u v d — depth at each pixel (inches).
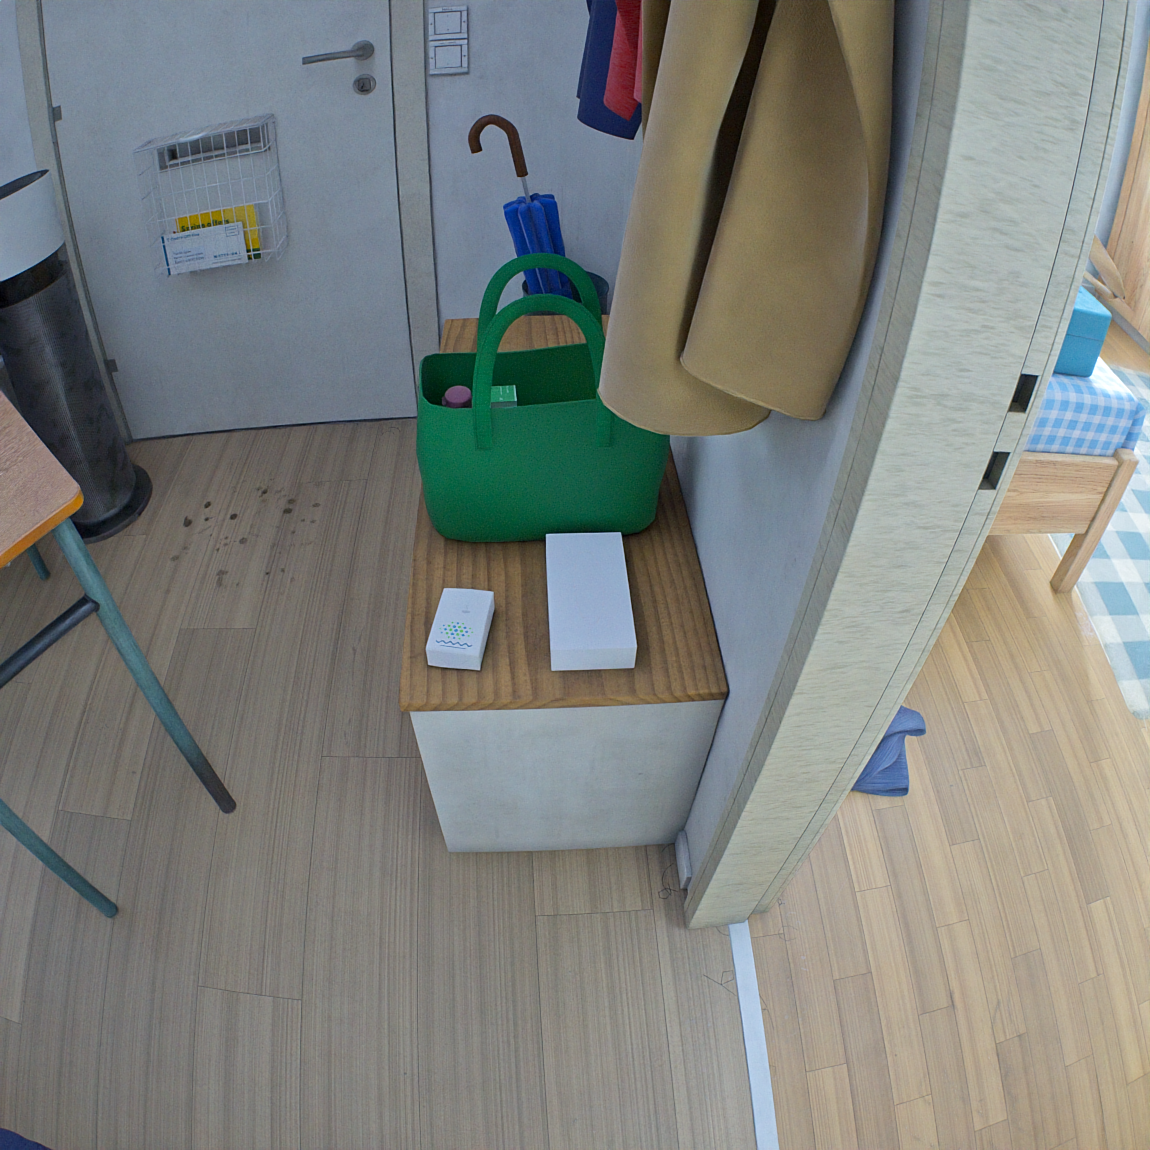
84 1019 37.11
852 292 19.55
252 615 63.86
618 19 36.29
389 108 58.99
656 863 49.57
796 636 26.87
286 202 64.40
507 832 47.81
